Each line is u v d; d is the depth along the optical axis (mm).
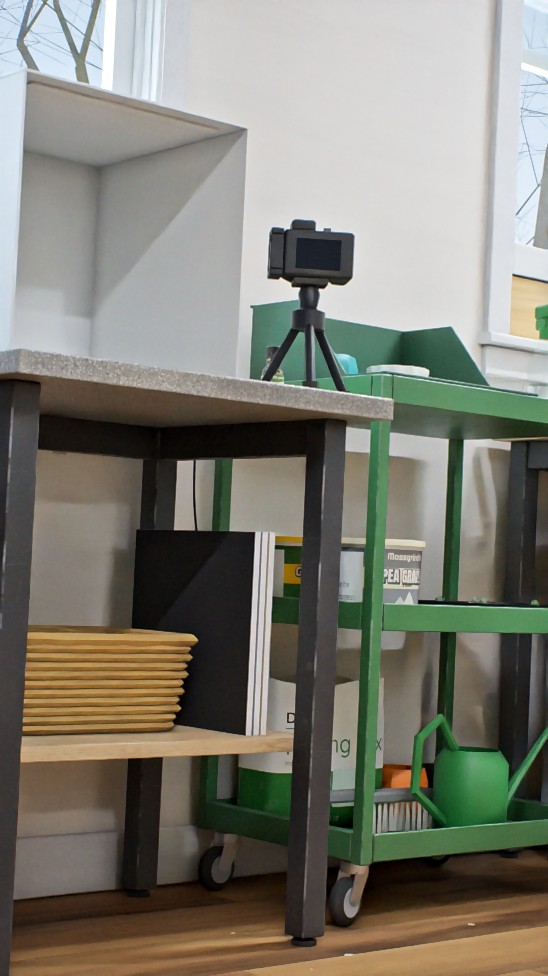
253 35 2895
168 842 2753
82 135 2439
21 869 2576
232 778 2856
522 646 3207
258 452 2492
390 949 2361
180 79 2775
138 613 2581
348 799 2700
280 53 2933
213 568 2452
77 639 2252
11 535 2050
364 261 3057
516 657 3200
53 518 2632
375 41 3078
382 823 2750
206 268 2409
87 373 2049
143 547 2583
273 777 2707
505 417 2679
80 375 2043
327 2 3004
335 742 2775
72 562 2654
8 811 2045
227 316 2366
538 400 2729
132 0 2771
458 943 2421
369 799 2487
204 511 2821
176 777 2781
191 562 2491
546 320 2865
